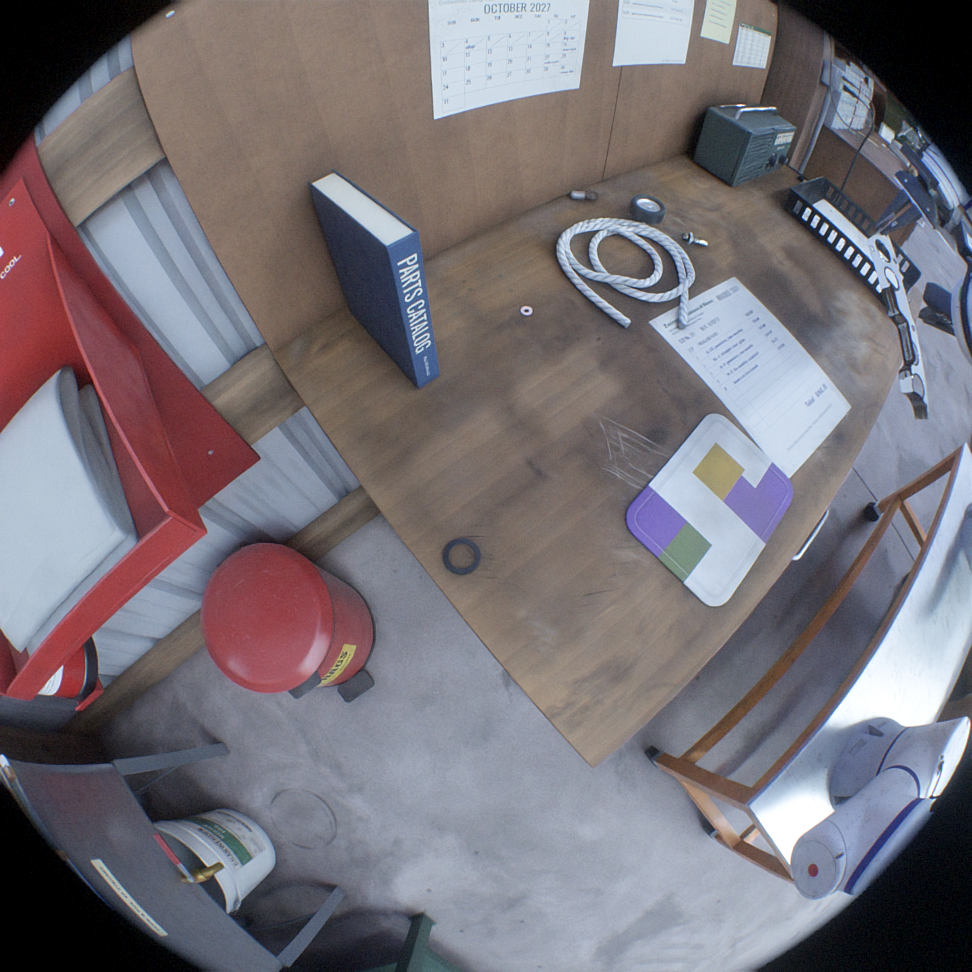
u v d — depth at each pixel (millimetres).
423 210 561
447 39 341
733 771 991
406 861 930
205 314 526
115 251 347
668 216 693
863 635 1100
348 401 557
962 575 604
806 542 548
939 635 564
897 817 213
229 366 607
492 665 1139
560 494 510
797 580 1186
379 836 959
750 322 603
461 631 1172
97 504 294
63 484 280
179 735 1039
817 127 691
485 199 611
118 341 354
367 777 1026
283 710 1089
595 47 437
